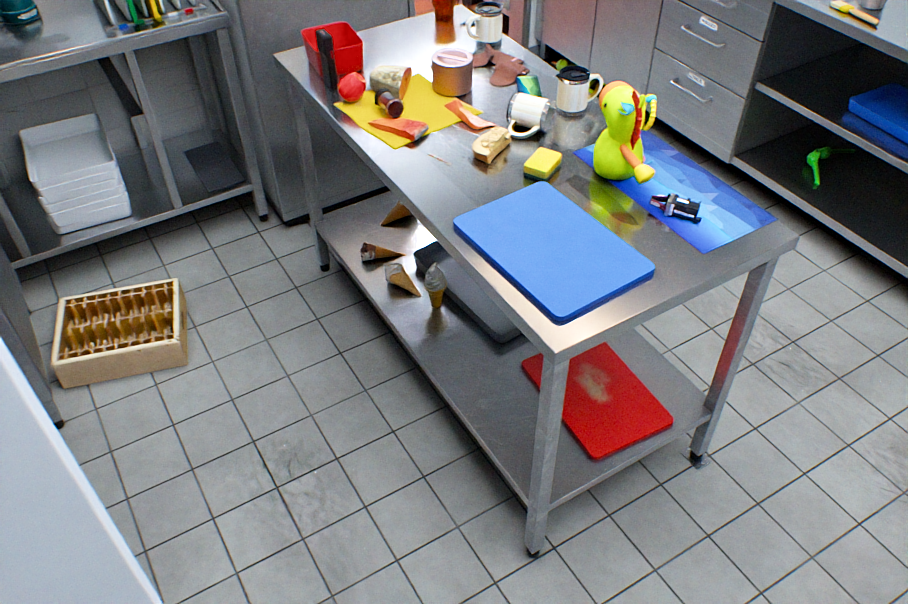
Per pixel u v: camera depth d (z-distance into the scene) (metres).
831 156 3.270
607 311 1.620
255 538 2.245
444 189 1.933
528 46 4.195
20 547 0.622
